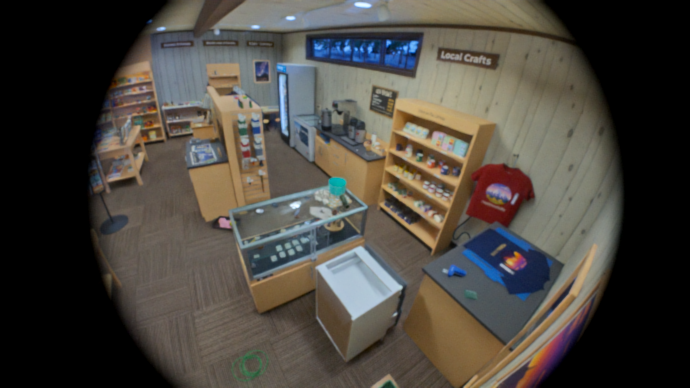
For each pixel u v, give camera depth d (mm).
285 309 2280
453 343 1680
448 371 1787
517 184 2204
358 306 1675
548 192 2118
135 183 3879
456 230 3166
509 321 1403
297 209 2056
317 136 4758
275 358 1867
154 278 2336
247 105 3083
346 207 2227
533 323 1019
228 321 2088
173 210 3376
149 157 4817
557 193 2049
